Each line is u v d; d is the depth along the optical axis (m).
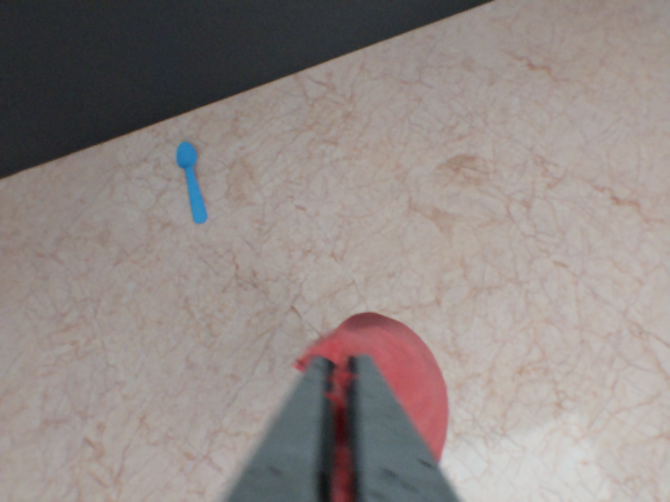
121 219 0.690
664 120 0.625
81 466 0.553
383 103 0.706
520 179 0.621
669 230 0.564
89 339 0.618
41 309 0.648
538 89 0.675
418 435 0.068
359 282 0.595
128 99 0.699
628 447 0.479
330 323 0.579
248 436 0.538
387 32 0.743
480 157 0.643
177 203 0.687
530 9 0.739
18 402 0.597
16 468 0.563
